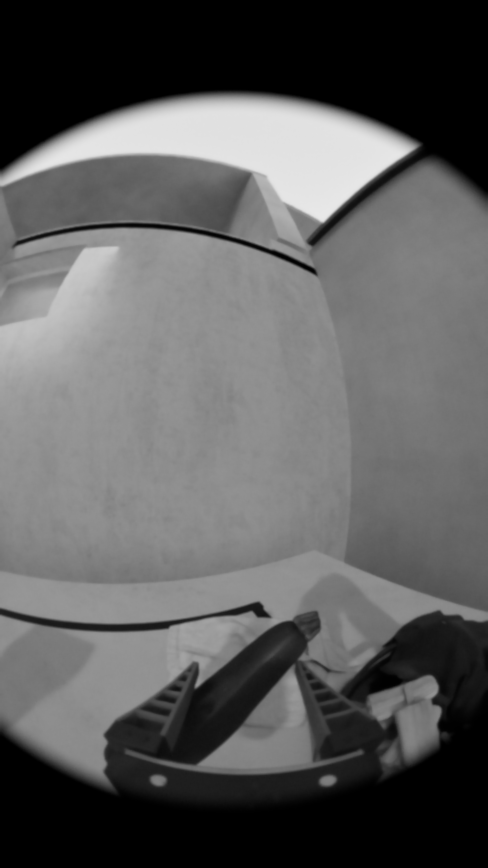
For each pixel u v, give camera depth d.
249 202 1.422
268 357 0.899
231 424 0.819
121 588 0.497
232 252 0.870
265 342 0.899
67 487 0.586
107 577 0.612
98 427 0.639
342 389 1.079
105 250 0.604
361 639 0.266
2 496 0.466
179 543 0.724
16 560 0.460
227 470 0.805
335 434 1.031
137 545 0.668
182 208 2.010
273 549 0.867
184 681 0.071
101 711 0.090
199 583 0.583
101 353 0.640
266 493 0.863
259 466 0.856
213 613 0.432
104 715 0.085
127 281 0.665
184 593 0.520
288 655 0.083
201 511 0.761
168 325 0.737
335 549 1.017
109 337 0.650
